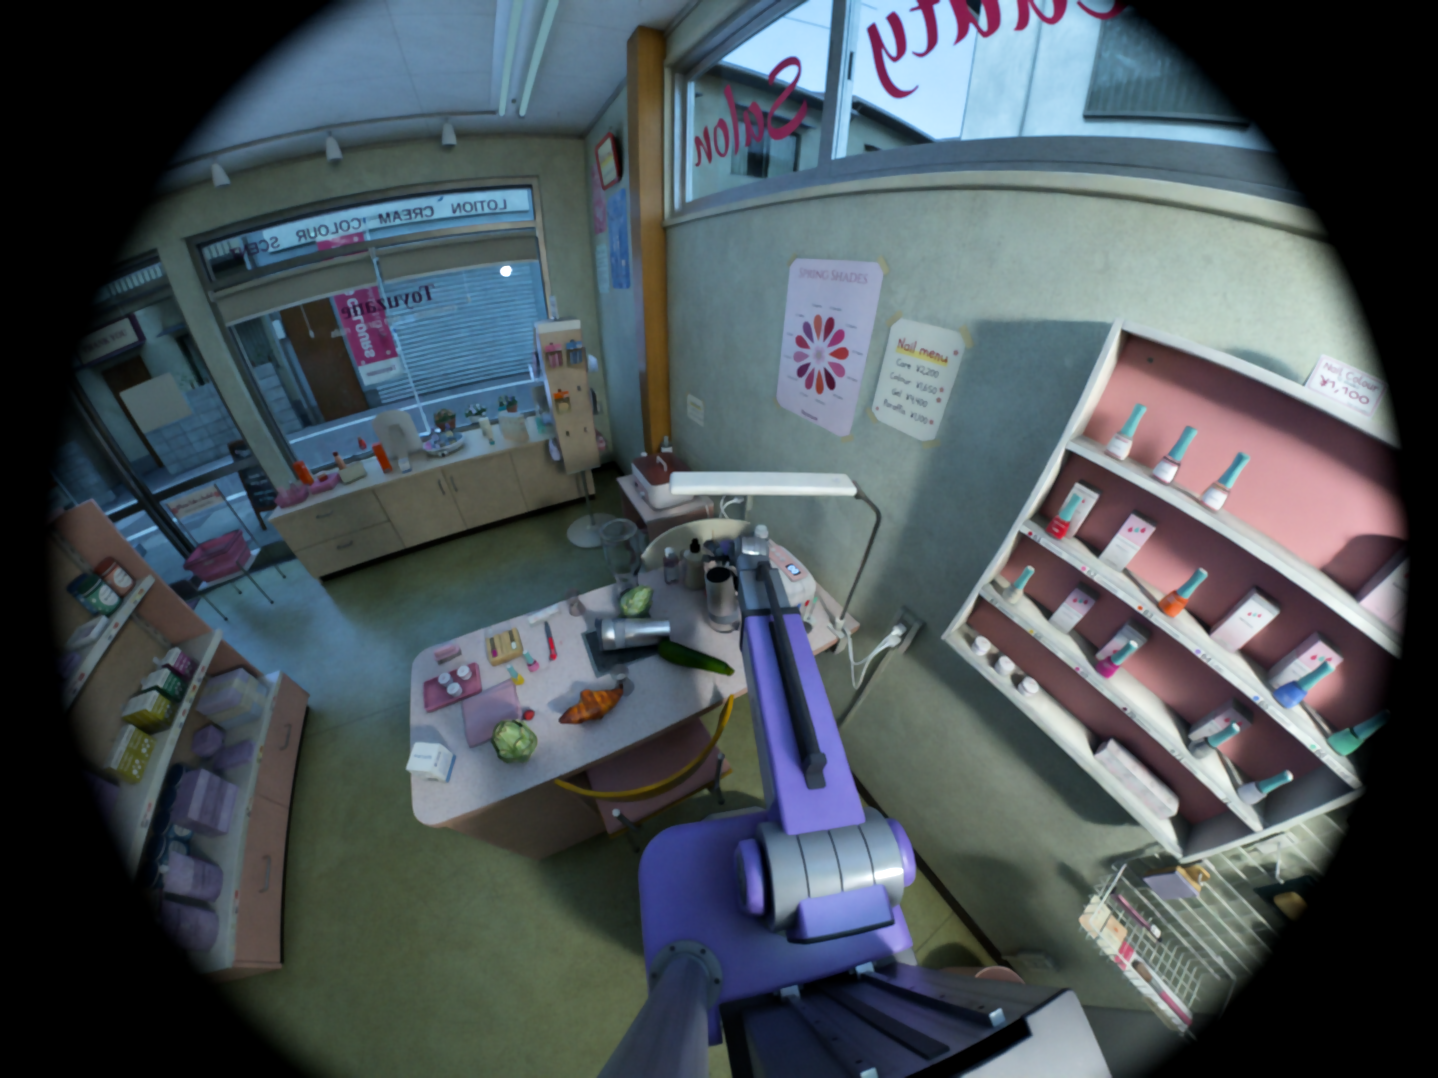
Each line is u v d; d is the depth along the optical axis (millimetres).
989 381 540
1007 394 521
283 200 1071
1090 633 492
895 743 1036
